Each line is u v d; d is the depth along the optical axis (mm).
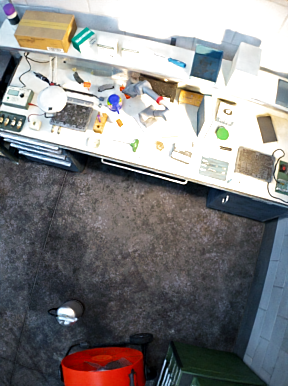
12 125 2203
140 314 2852
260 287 2646
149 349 2788
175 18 1589
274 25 1403
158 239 2980
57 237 2992
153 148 2183
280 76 1793
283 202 2104
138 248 2967
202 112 2002
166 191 3063
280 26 1397
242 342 2620
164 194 3058
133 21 1703
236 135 2195
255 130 2202
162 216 3019
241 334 2714
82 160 2899
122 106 2243
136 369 2202
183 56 1764
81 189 3075
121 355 2654
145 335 2741
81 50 1743
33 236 2995
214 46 1729
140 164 2158
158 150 2180
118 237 2988
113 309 2864
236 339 2792
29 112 2246
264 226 2991
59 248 2973
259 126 2169
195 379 1839
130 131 2207
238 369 2106
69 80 2289
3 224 3019
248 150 2102
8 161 3137
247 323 2665
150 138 2196
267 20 1387
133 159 2170
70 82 2286
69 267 2939
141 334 2771
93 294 2891
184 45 1803
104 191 3069
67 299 2883
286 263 2270
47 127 2221
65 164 2666
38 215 3033
